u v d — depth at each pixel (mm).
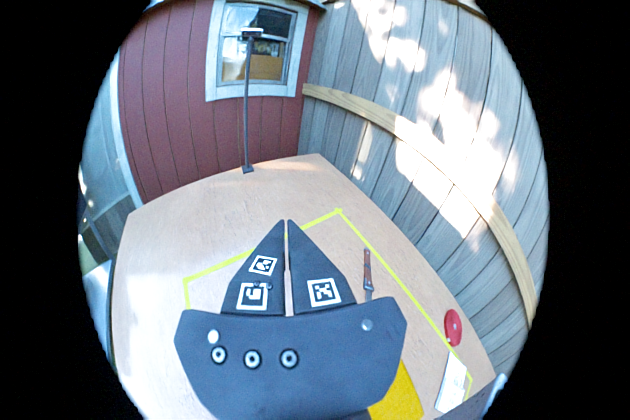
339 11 533
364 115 703
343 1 463
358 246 497
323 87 888
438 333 288
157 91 363
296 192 628
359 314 60
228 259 361
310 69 980
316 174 768
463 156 348
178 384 100
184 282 270
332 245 478
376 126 697
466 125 293
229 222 445
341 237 510
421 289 409
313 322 57
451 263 470
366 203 689
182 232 361
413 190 611
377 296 379
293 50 808
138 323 115
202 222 413
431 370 206
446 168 415
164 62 285
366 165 830
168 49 249
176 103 531
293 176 709
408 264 480
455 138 360
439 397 125
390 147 677
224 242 392
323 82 916
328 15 612
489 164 237
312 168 805
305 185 677
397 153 639
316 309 71
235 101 835
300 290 82
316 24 728
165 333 161
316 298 77
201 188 520
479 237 326
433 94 379
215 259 348
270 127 1147
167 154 658
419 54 342
